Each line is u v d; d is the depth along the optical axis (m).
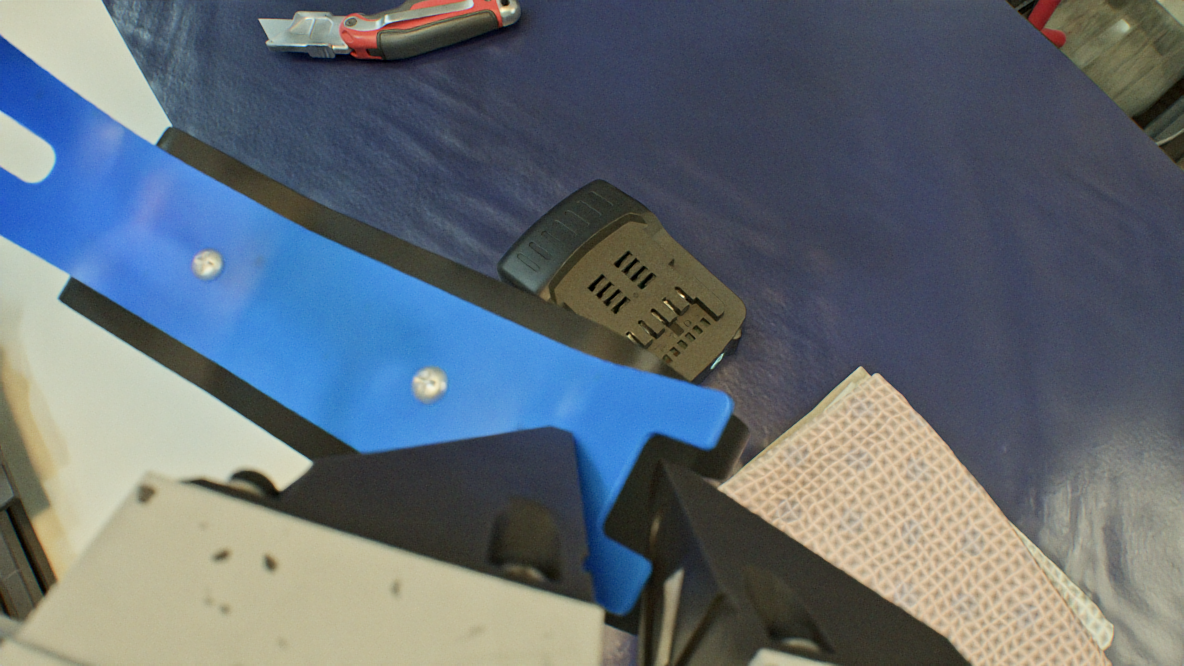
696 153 0.464
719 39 0.492
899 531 0.365
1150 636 0.367
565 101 0.479
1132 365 0.415
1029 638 0.345
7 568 0.365
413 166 0.467
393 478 0.090
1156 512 0.388
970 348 0.421
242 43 0.502
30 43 0.514
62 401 0.425
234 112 0.484
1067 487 0.394
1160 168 0.456
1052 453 0.401
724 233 0.447
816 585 0.100
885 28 0.493
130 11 0.517
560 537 0.089
